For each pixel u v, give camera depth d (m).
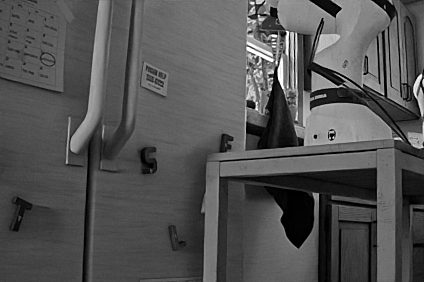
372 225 2.400
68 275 0.969
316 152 1.100
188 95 1.274
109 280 1.042
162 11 1.230
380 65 3.477
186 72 1.276
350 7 1.286
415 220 2.857
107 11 1.015
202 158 1.293
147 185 1.147
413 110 3.915
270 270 1.800
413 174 1.123
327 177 1.510
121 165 1.096
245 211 1.720
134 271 1.095
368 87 3.303
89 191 1.035
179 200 1.219
